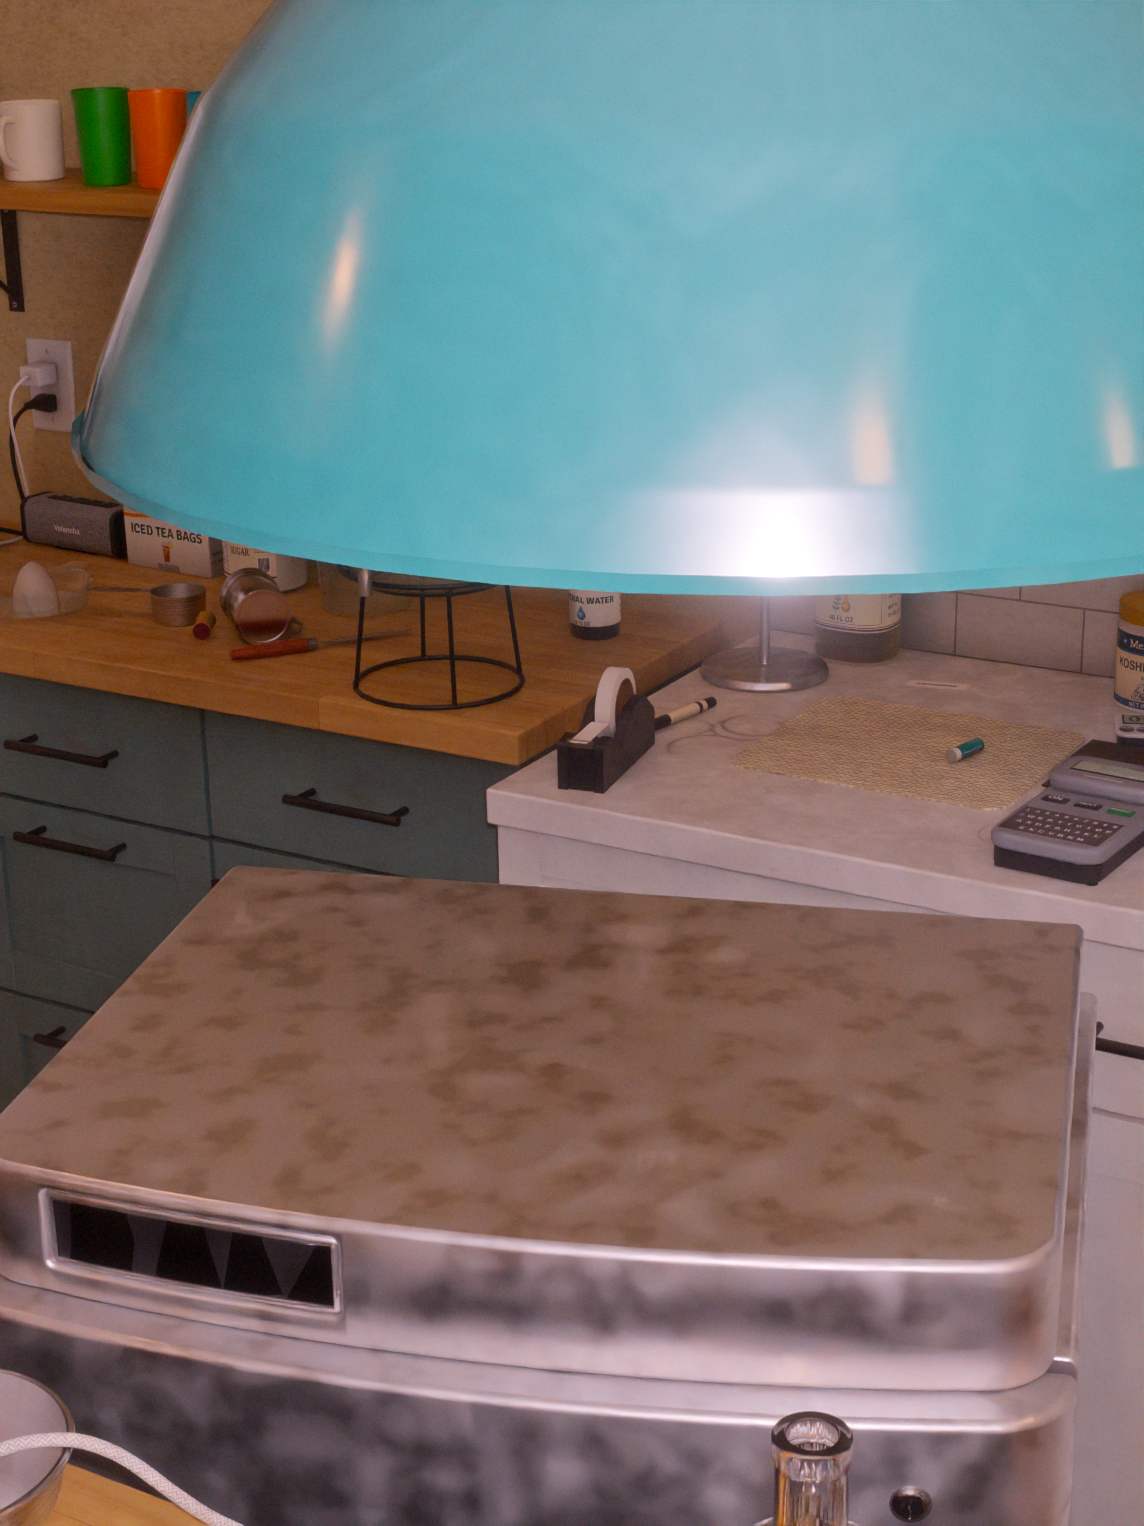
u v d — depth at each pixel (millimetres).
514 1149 1623
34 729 3009
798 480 352
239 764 2855
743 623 2980
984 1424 1483
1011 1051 1747
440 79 376
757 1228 1522
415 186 373
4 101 3150
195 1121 1668
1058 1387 1515
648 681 2850
